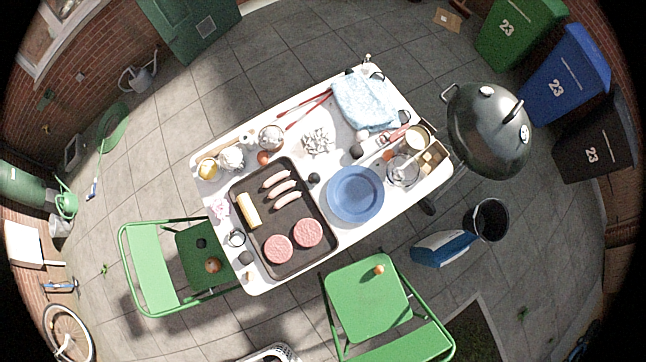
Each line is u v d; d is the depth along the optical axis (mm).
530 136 724
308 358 1221
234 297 1355
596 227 1241
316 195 801
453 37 1895
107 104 1844
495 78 1750
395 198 786
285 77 1794
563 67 983
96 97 1660
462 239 1071
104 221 1520
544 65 1176
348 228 766
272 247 739
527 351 1024
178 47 1668
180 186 1581
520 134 705
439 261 1004
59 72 1056
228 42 1958
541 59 1551
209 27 1791
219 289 1371
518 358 1021
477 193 1474
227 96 1773
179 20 1488
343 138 854
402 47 1851
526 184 1463
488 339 1143
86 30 1028
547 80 1217
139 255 755
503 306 1214
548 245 1299
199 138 1681
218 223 786
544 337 1027
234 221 786
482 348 1126
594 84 725
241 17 2007
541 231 1342
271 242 744
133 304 1316
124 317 1273
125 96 1887
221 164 751
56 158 1659
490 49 1658
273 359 1164
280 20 2005
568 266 1202
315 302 1336
